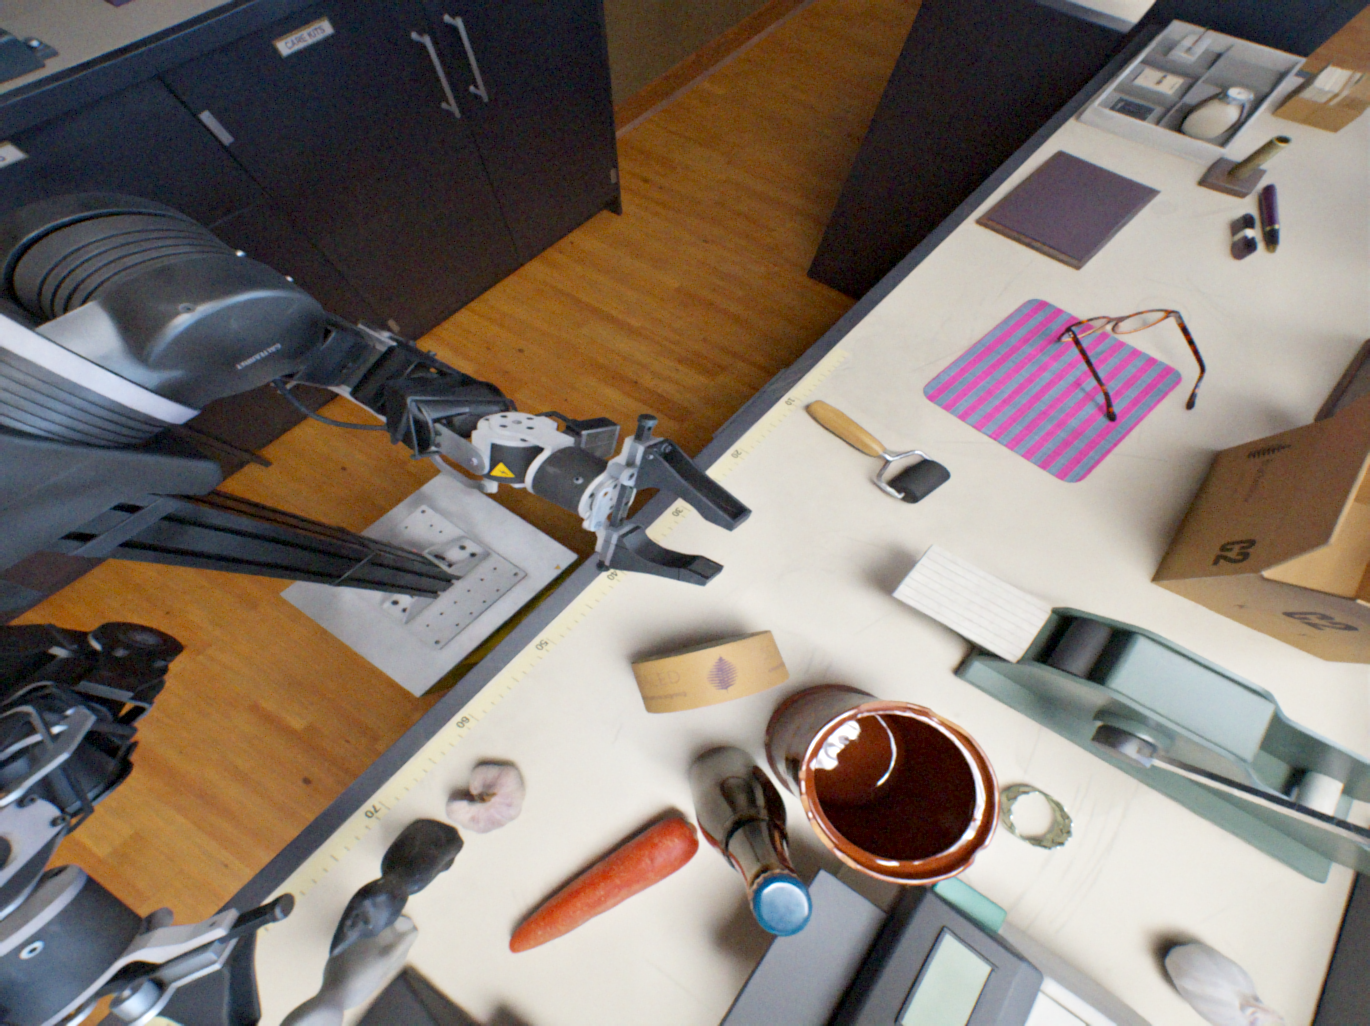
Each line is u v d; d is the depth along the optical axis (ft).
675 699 1.317
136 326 0.891
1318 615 1.560
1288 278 2.355
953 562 1.554
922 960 1.125
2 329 0.838
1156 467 1.996
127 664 1.334
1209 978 1.362
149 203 0.968
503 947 1.406
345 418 5.101
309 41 2.994
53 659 1.341
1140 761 1.312
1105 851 1.541
